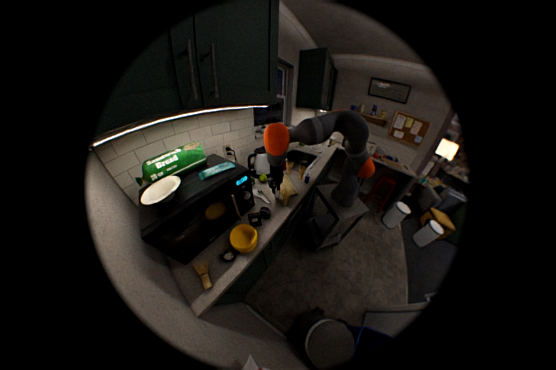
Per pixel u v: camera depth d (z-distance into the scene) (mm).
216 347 158
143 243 279
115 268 110
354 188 809
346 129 444
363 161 614
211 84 282
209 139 645
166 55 146
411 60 608
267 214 570
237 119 752
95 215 121
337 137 1943
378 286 820
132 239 230
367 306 691
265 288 925
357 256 1146
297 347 460
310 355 276
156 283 203
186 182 404
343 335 327
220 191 405
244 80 374
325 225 1279
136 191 375
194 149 439
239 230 509
